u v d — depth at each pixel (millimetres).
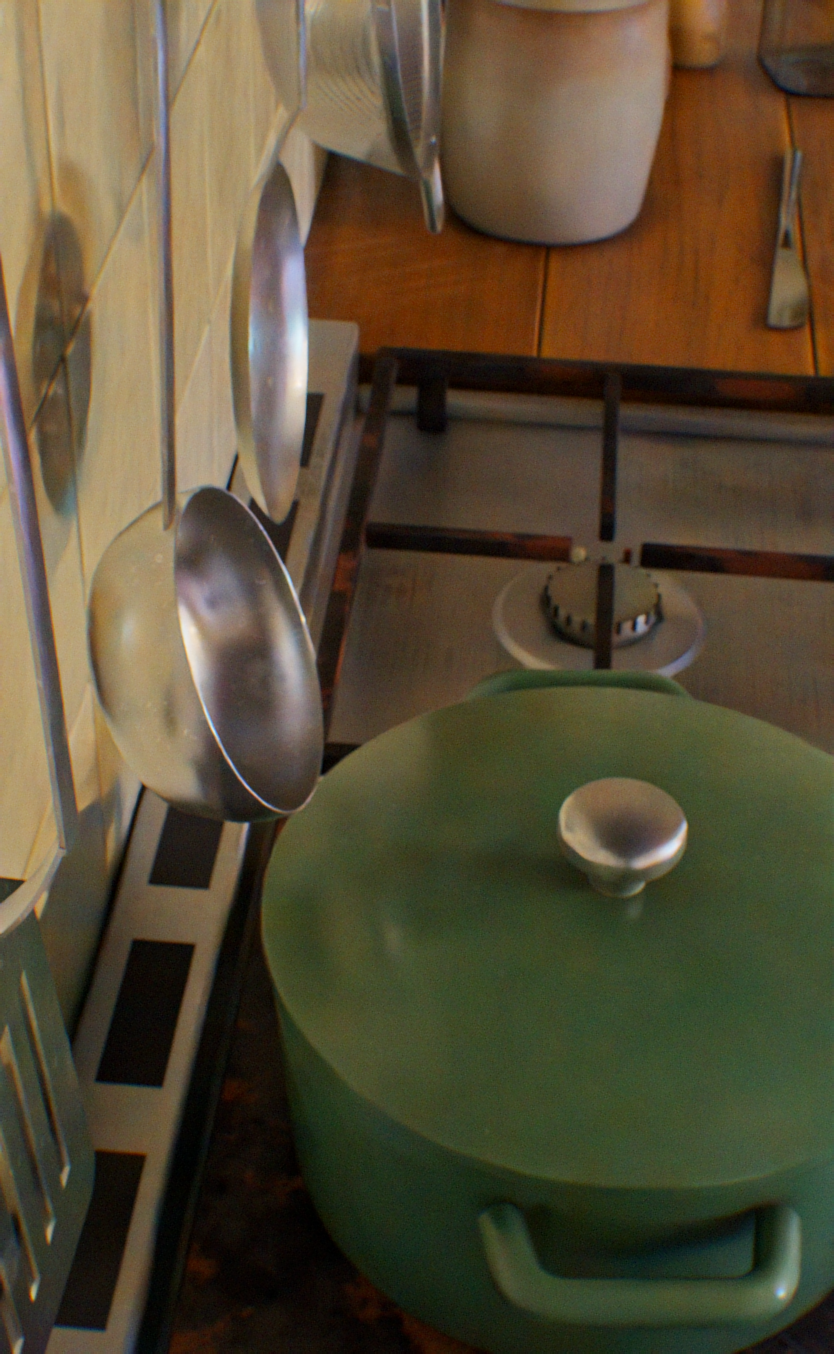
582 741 744
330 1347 689
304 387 726
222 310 1014
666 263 1317
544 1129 618
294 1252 717
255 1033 792
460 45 1277
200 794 519
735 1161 614
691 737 750
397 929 671
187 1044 782
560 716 759
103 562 527
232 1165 744
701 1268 641
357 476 1084
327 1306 701
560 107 1265
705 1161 613
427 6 831
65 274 686
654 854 659
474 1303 665
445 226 1346
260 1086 772
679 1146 615
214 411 1015
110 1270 705
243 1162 745
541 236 1322
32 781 696
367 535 1050
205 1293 703
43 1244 437
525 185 1299
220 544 572
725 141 1456
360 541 1040
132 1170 737
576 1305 594
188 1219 783
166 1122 754
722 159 1434
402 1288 684
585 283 1294
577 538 1129
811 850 705
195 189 914
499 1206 621
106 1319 690
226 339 1033
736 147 1449
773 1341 696
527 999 649
